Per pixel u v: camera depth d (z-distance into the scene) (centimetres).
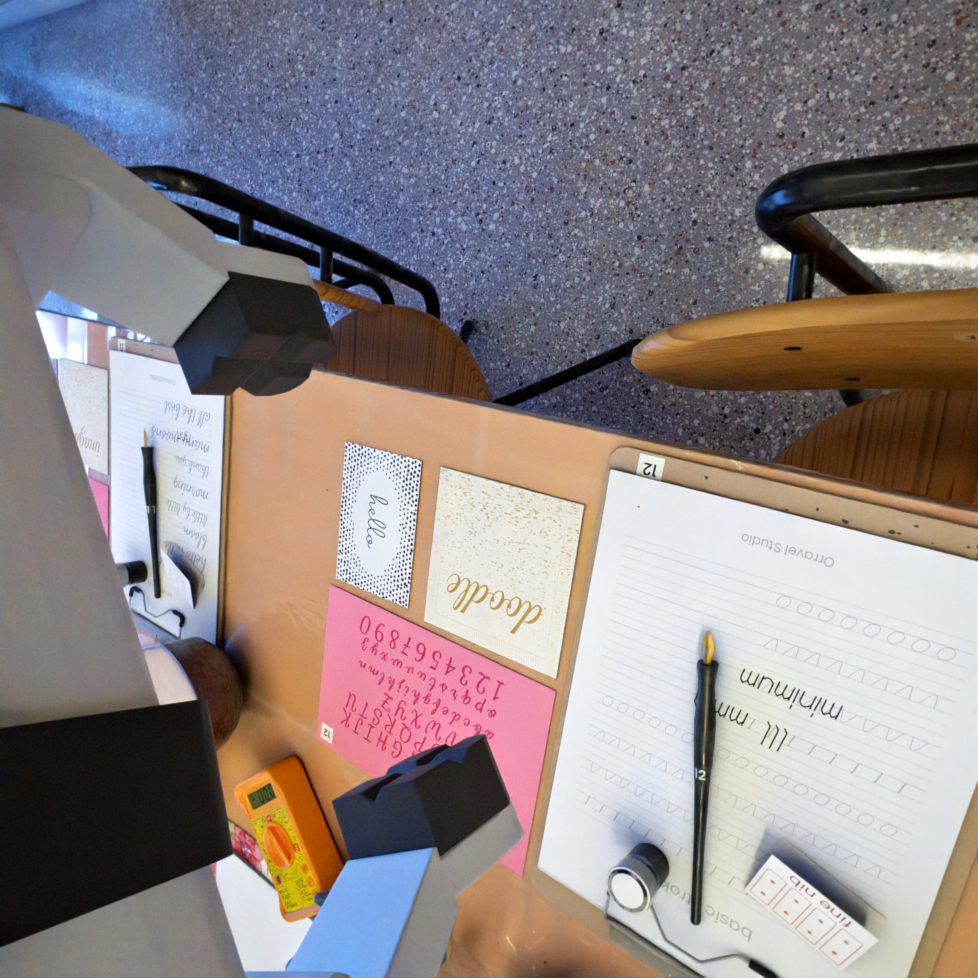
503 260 138.6
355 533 61.2
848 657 38.1
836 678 38.6
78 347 87.9
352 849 9.5
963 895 36.6
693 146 114.3
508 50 132.5
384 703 61.5
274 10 169.1
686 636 43.5
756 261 110.6
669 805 45.6
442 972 61.3
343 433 60.8
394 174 152.7
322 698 66.6
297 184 171.5
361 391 58.8
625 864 44.2
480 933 58.0
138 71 206.4
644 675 45.6
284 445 65.8
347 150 160.2
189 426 74.0
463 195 142.5
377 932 7.9
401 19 146.6
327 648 65.3
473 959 58.9
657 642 44.7
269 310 9.9
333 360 108.7
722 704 42.6
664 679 44.7
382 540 59.2
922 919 37.4
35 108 247.1
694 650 43.3
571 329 131.5
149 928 5.2
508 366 140.9
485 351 143.8
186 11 189.5
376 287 102.1
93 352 85.8
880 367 44.8
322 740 67.4
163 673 70.0
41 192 7.8
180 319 10.2
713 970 45.1
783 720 40.6
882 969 38.9
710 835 44.1
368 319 103.3
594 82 123.1
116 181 8.7
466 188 141.9
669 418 122.1
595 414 130.6
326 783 68.1
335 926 8.5
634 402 125.6
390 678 60.7
